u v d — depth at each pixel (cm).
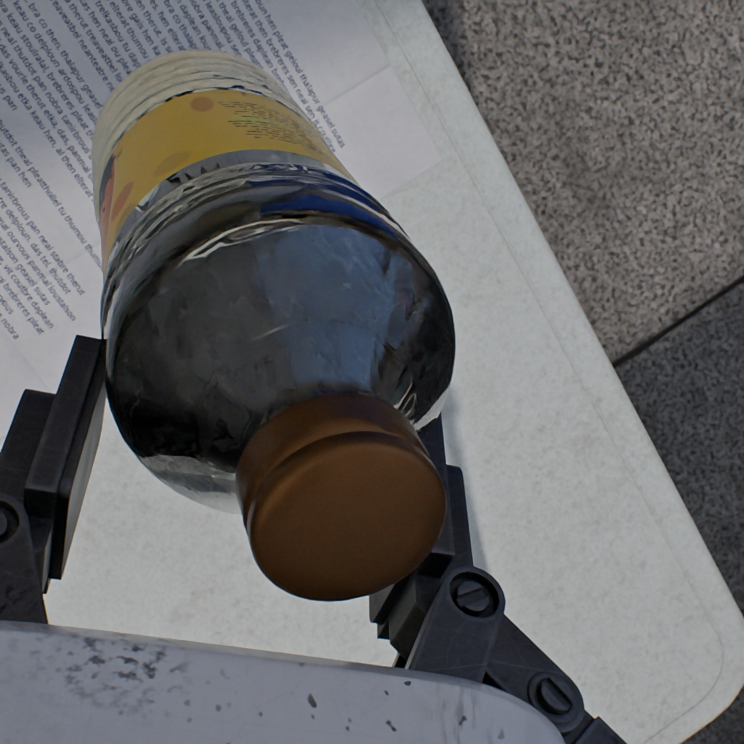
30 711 10.9
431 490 12.9
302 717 11.9
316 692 12.2
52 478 14.8
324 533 12.6
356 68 43.2
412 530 13.1
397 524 12.9
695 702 57.0
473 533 50.3
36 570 13.8
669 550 53.9
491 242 46.8
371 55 43.2
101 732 11.0
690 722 57.2
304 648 49.3
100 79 40.5
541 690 15.3
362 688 12.4
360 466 12.3
